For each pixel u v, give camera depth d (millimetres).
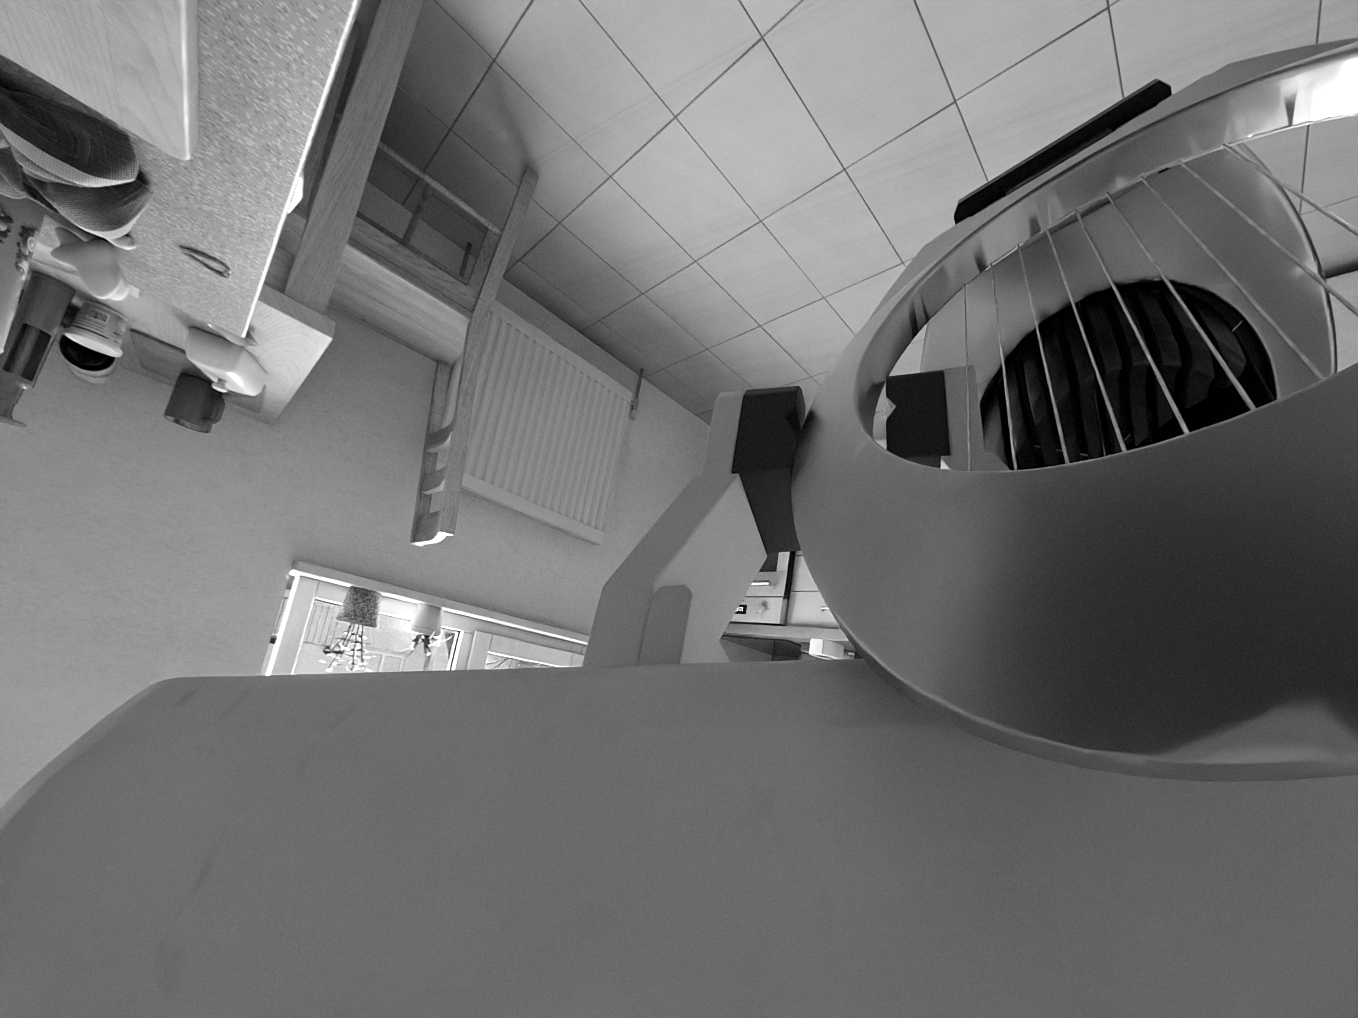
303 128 401
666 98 1383
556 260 2000
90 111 422
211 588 1530
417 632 1890
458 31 1324
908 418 82
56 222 563
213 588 1533
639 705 57
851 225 1632
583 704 58
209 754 62
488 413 2014
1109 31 1099
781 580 2577
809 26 1184
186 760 62
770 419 86
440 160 1683
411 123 1582
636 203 1700
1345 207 1330
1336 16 1018
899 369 2228
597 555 2453
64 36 341
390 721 61
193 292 642
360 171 1116
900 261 1723
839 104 1322
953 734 50
